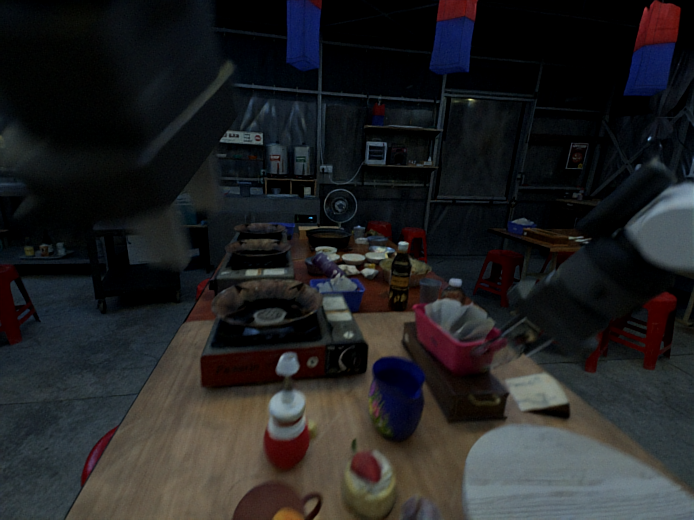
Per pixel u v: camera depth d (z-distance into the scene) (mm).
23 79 101
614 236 394
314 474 526
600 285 388
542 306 457
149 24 110
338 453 563
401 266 1097
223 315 749
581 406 708
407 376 634
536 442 500
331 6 3566
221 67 167
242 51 3532
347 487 477
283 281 940
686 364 2261
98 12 92
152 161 118
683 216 311
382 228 3859
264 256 1257
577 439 510
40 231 3667
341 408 662
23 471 1310
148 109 116
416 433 612
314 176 3992
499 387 652
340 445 579
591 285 395
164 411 641
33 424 1540
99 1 98
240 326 748
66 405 1663
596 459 477
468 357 656
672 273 374
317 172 3936
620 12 3358
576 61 4193
